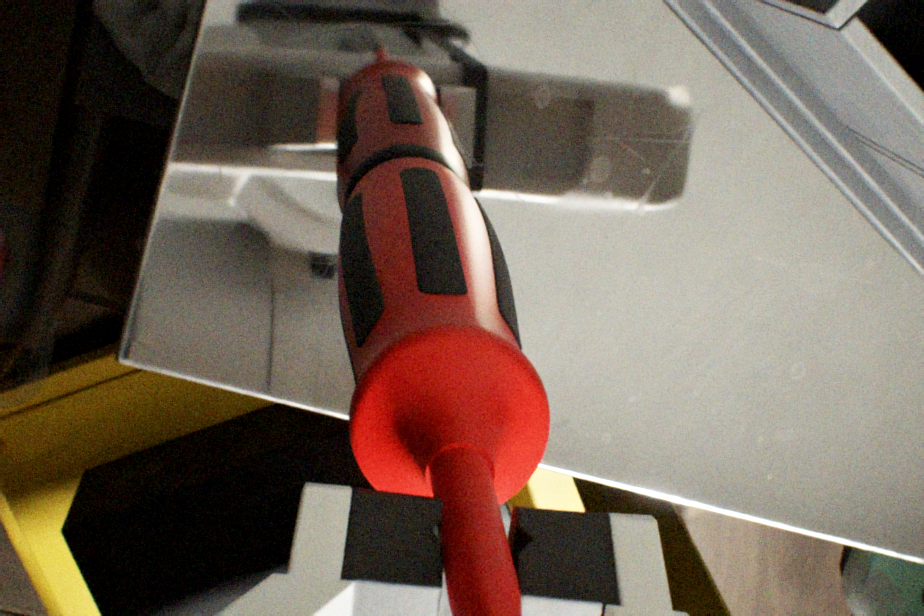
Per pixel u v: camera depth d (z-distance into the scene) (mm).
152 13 816
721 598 519
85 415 1069
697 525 1314
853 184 274
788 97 262
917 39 259
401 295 191
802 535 1327
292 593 133
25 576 1267
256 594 133
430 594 138
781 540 1327
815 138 270
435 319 177
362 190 249
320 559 139
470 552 136
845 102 238
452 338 170
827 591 1348
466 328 171
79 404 1066
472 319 179
